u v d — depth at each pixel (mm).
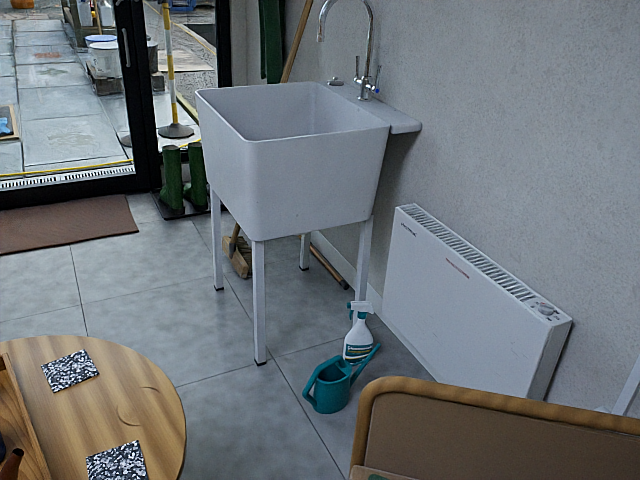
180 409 1101
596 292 1265
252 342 2055
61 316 2124
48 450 1001
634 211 1142
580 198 1255
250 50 2987
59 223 2732
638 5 1053
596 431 1025
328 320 2194
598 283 1255
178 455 1007
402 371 1965
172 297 2268
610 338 1254
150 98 2871
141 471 969
